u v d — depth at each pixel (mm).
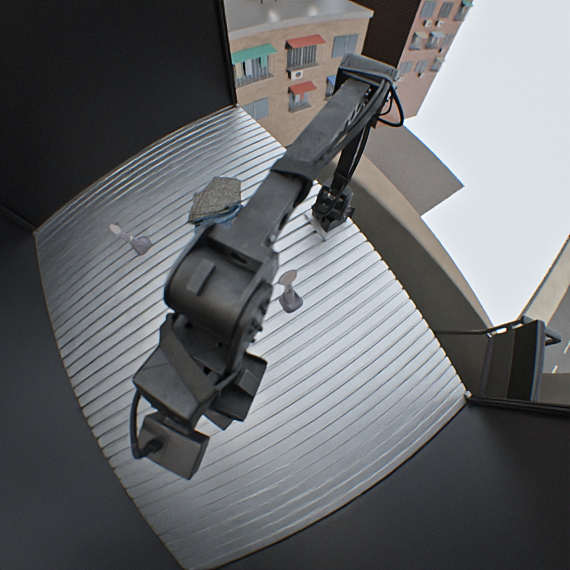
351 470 647
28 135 564
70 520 374
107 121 742
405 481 555
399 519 430
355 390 725
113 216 884
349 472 645
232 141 965
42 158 667
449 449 551
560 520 192
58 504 377
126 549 440
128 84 668
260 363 345
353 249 845
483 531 267
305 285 800
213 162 939
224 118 1014
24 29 335
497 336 954
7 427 380
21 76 416
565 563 147
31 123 541
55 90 516
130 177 929
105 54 526
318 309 781
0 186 612
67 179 821
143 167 948
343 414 705
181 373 197
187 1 511
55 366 674
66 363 725
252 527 593
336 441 674
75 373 720
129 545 458
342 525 524
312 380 726
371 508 531
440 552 285
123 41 523
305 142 234
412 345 748
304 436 681
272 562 489
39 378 572
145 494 614
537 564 168
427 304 1545
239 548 572
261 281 187
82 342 748
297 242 851
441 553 281
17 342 550
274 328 766
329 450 667
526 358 698
